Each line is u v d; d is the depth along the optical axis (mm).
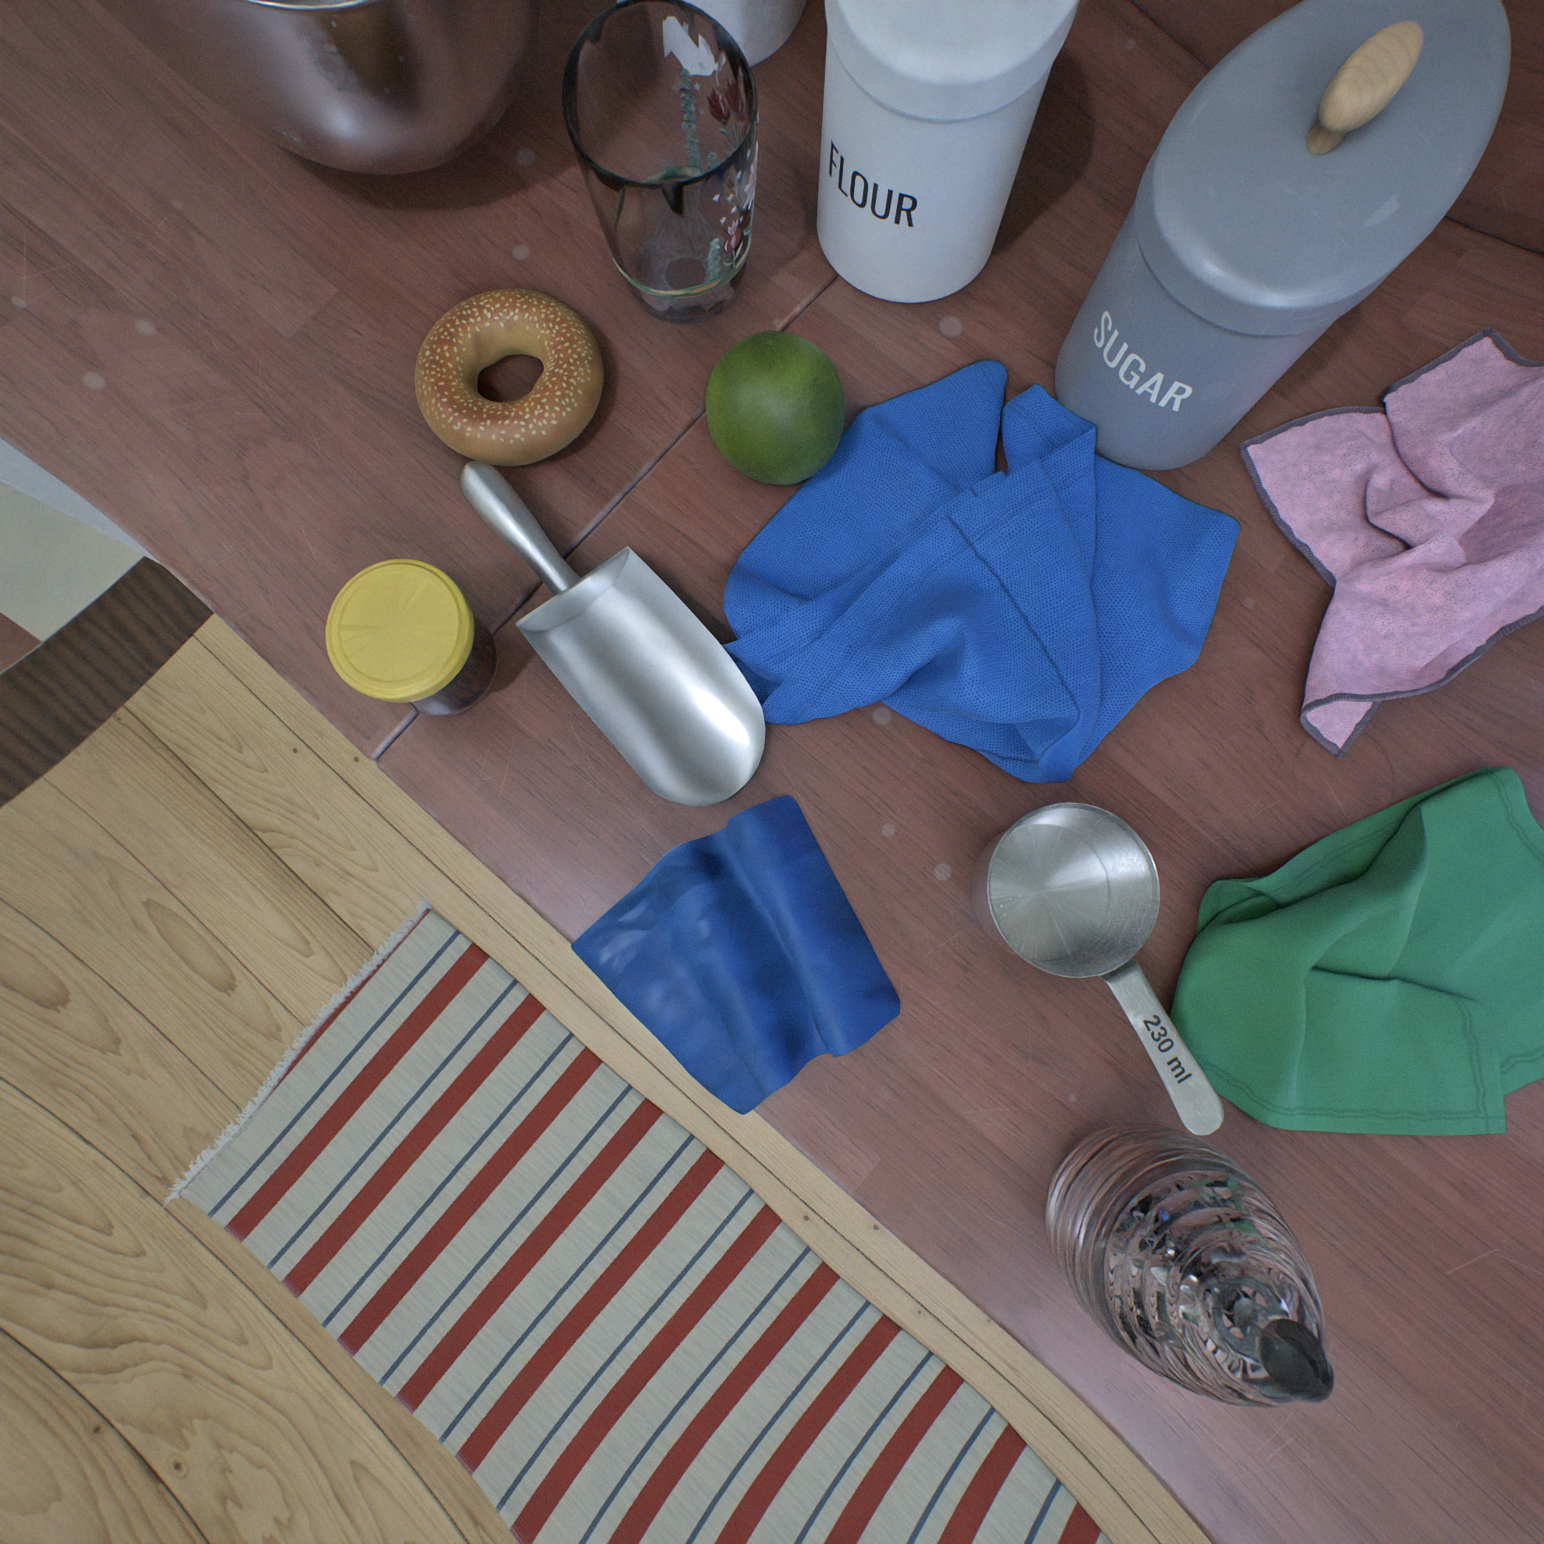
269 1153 1285
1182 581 450
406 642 396
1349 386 484
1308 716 452
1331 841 444
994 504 440
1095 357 427
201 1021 1317
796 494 472
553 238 497
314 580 465
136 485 473
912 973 436
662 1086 1306
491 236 497
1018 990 435
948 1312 1259
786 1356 1245
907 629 435
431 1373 1241
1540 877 437
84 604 1415
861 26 355
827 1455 1226
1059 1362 409
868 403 481
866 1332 1251
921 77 354
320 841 1359
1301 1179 421
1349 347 488
